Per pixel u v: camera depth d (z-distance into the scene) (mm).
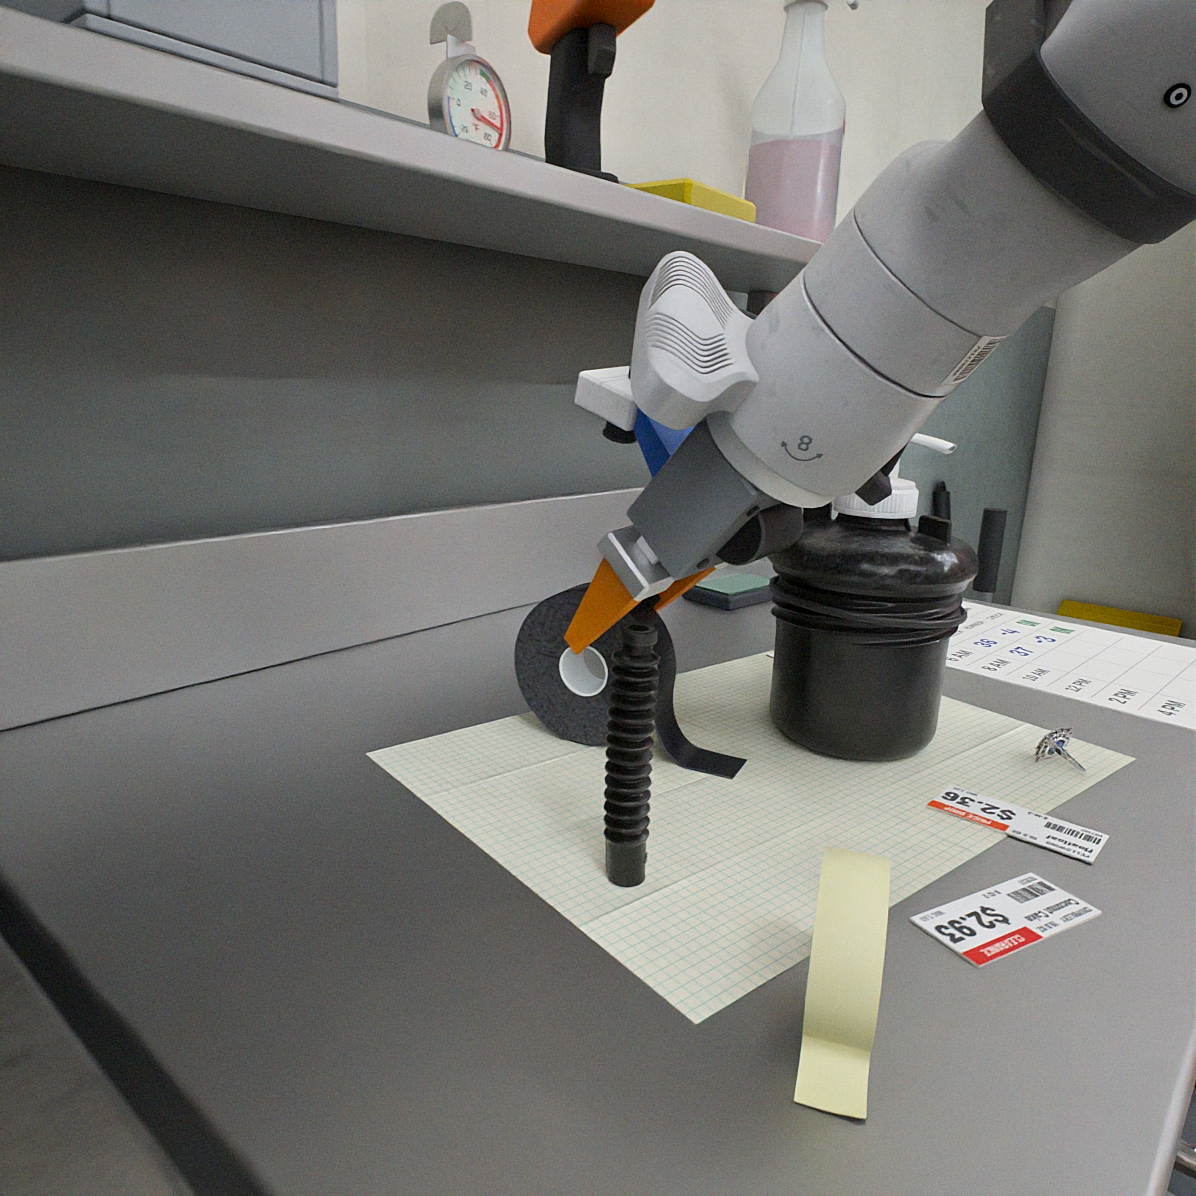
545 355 749
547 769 435
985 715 528
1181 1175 1018
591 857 357
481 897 328
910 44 1142
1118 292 1777
